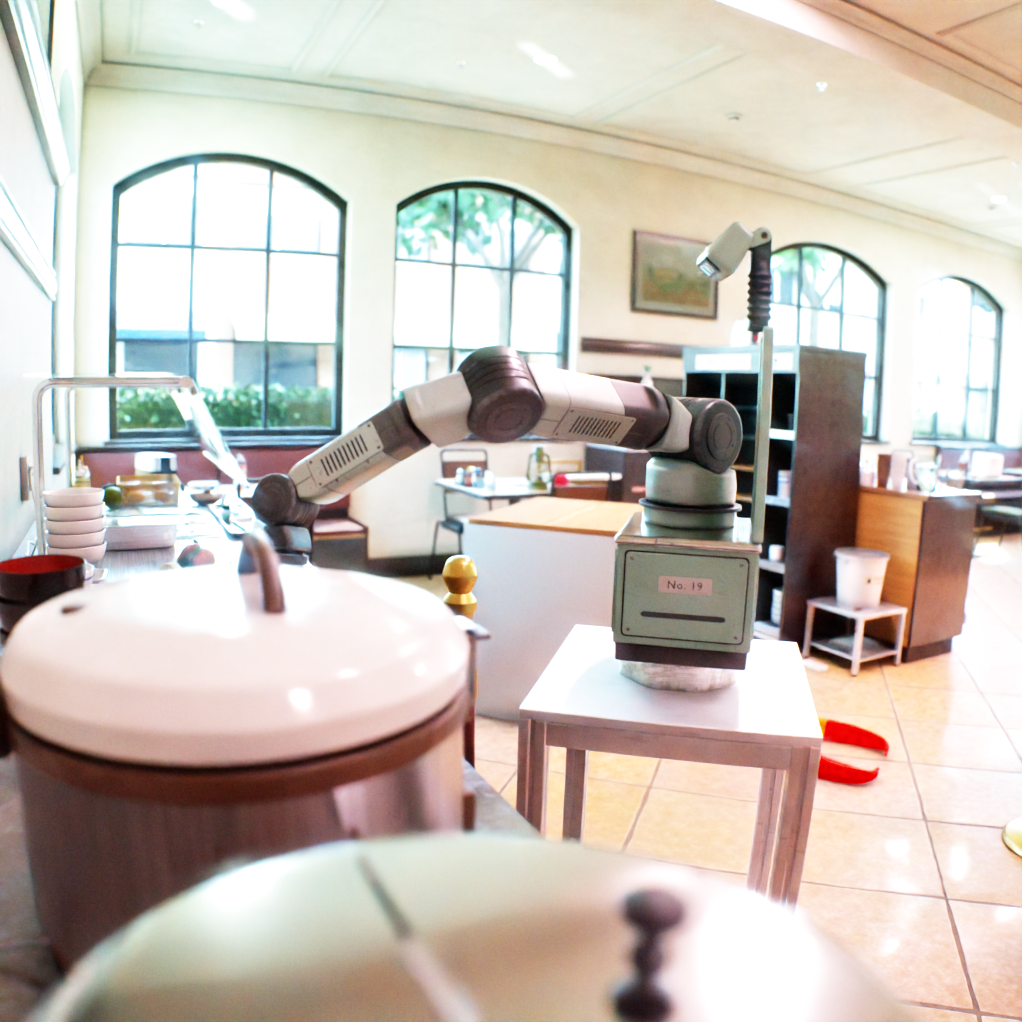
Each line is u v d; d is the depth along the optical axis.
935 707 3.317
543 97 5.022
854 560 3.786
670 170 6.144
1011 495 8.085
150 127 4.463
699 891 0.321
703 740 1.090
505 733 3.062
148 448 4.678
